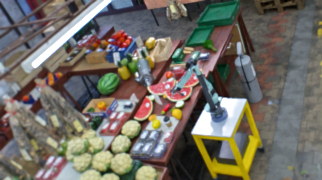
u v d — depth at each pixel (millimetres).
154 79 3738
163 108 3374
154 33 7056
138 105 3463
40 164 4579
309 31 5291
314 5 5939
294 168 3306
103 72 4416
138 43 4465
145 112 3308
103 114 3423
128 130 3067
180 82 2946
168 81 3695
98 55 4536
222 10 4853
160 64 4014
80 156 2872
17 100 4267
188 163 3700
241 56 4066
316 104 3940
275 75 4633
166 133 2964
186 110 3235
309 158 3351
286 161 3408
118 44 4414
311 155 3373
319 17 5548
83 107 5214
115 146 2931
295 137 3629
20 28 9362
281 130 3774
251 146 3426
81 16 2812
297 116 3875
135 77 3768
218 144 3892
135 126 3104
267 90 4423
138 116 3236
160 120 3229
